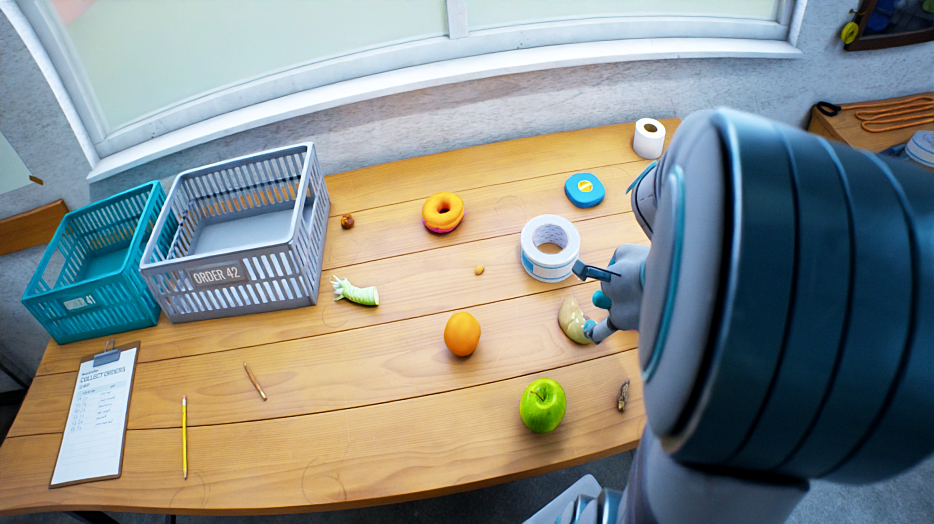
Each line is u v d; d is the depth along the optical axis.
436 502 1.500
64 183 1.147
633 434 0.756
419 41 1.182
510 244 1.059
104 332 1.001
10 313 1.441
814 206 0.096
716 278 0.105
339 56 1.186
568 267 0.964
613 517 0.222
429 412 0.831
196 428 0.840
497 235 1.080
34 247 1.267
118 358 0.954
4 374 1.682
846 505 1.202
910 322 0.083
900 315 0.083
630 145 1.241
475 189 1.186
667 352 0.124
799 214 0.097
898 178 0.095
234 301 0.981
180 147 1.142
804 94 1.310
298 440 0.816
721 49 1.167
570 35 1.194
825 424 0.095
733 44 1.190
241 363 0.932
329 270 1.069
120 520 1.464
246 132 1.188
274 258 1.106
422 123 1.258
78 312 0.942
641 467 0.184
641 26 1.190
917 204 0.089
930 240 0.084
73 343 1.005
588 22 1.180
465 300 0.977
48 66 0.948
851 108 1.306
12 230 1.182
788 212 0.097
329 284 1.043
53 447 0.811
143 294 0.973
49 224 1.200
